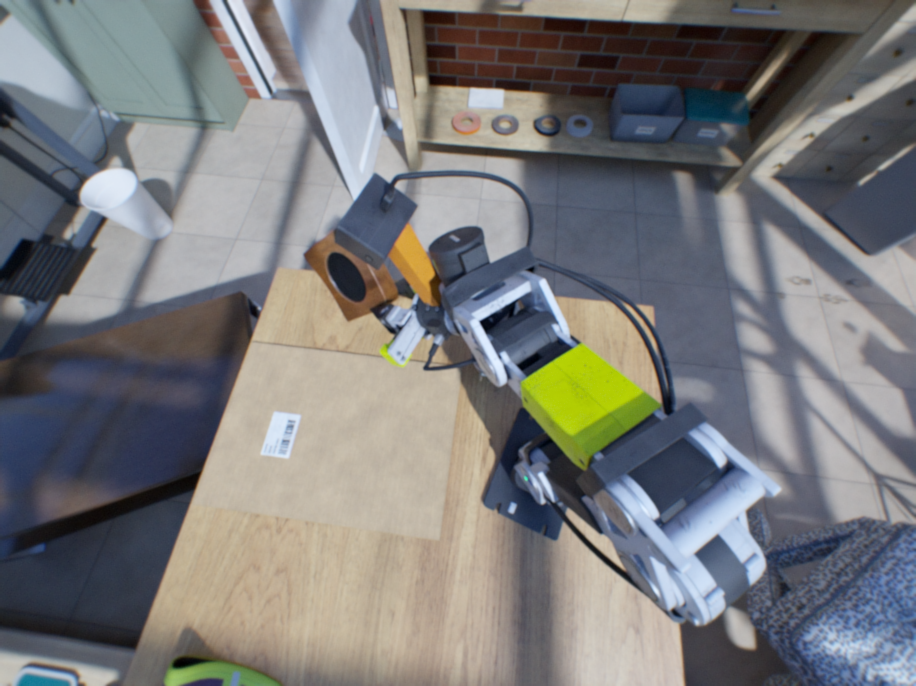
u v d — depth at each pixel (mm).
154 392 1083
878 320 1616
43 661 1026
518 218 1858
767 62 1634
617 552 251
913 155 1473
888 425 1446
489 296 302
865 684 748
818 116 1619
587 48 1742
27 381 1102
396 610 491
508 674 464
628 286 1700
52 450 1025
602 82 1877
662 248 1776
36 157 1821
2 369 1118
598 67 1814
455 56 1850
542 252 1778
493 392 602
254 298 1705
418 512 532
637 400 230
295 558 516
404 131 1771
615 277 1719
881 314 1627
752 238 1790
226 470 558
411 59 1891
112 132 2135
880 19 1162
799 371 1534
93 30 1658
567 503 345
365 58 1770
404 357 395
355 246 283
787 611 877
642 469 205
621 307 293
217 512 540
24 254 1625
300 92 2238
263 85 2152
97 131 2067
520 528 526
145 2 1540
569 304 661
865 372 1529
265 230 1853
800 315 1631
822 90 1372
